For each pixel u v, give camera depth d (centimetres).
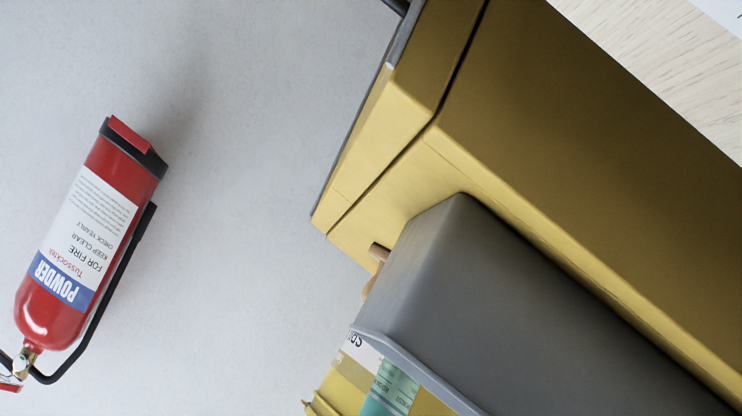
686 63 34.8
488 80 46.8
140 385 141.9
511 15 47.5
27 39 143.5
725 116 36.3
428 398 98.6
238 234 147.6
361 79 154.8
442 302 50.8
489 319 51.4
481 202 52.6
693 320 48.0
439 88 46.2
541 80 47.5
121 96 145.8
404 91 45.8
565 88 47.7
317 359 148.3
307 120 152.0
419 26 46.3
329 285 150.0
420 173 56.6
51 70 143.8
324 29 154.3
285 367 147.0
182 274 145.0
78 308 127.5
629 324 54.2
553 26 48.0
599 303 53.5
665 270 47.9
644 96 48.7
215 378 144.5
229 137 148.9
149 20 148.0
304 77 152.7
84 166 129.8
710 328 48.2
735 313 48.6
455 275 51.3
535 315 52.2
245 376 145.5
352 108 153.9
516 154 46.8
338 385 102.8
